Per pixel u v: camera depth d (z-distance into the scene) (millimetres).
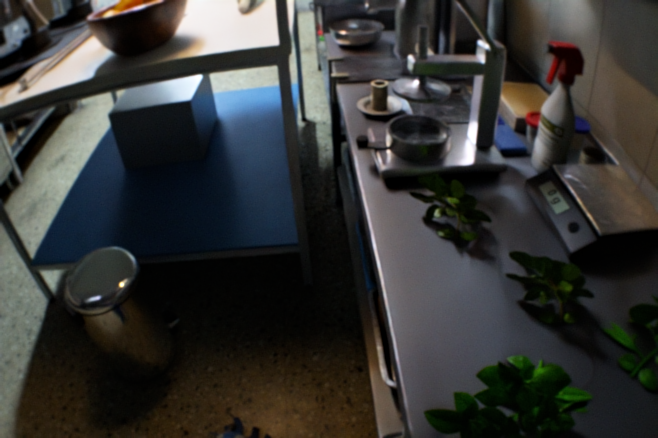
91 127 2779
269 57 1032
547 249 643
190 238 1505
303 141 2366
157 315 1304
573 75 646
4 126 2583
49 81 1058
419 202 739
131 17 935
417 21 1029
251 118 2120
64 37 1326
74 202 1724
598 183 676
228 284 1652
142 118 1712
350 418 1245
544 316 550
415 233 685
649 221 599
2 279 1722
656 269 592
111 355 1235
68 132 2780
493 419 425
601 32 753
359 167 821
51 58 1163
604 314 543
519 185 764
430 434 451
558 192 683
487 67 687
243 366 1392
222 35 1110
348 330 1478
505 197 740
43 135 2822
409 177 791
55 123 2950
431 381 500
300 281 1647
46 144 2695
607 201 639
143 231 1548
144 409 1275
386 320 585
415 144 752
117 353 1223
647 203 633
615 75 747
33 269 1479
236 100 2293
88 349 1443
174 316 1485
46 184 2290
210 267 1721
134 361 1265
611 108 794
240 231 1516
